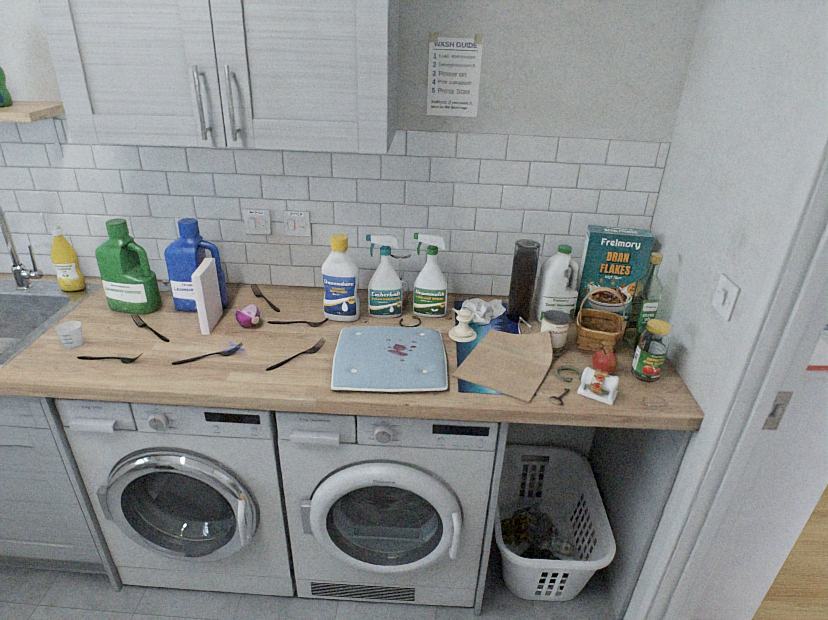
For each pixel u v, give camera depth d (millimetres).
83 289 1812
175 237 1817
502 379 1436
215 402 1360
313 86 1277
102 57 1260
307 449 1500
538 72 1540
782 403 1208
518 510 2179
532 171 1669
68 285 1781
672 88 1545
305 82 1273
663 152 1625
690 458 1372
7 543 1729
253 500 1618
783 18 1090
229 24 1211
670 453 1479
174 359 1476
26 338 1535
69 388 1357
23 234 1832
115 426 1483
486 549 1644
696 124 1458
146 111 1316
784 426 1397
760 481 1491
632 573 1691
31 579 1849
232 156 1680
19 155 1700
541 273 1680
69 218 1796
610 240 1634
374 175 1693
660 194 1678
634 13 1459
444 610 1820
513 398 1377
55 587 1828
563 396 1391
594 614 1821
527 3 1458
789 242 1036
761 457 1286
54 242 1717
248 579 1791
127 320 1648
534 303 1838
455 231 1771
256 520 1625
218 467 1528
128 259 1626
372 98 1277
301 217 1755
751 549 1625
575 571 1733
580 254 1793
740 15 1253
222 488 1522
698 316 1405
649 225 1736
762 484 1496
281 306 1759
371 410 1353
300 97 1289
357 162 1676
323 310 1746
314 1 1191
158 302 1703
